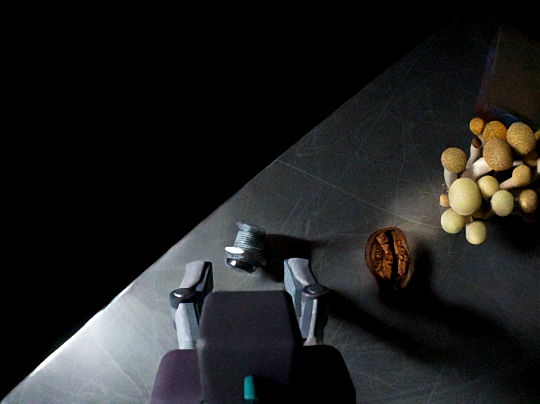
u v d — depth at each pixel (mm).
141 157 1235
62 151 1261
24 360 1036
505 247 239
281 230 251
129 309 239
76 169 1235
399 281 230
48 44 997
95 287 1110
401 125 270
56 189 1217
